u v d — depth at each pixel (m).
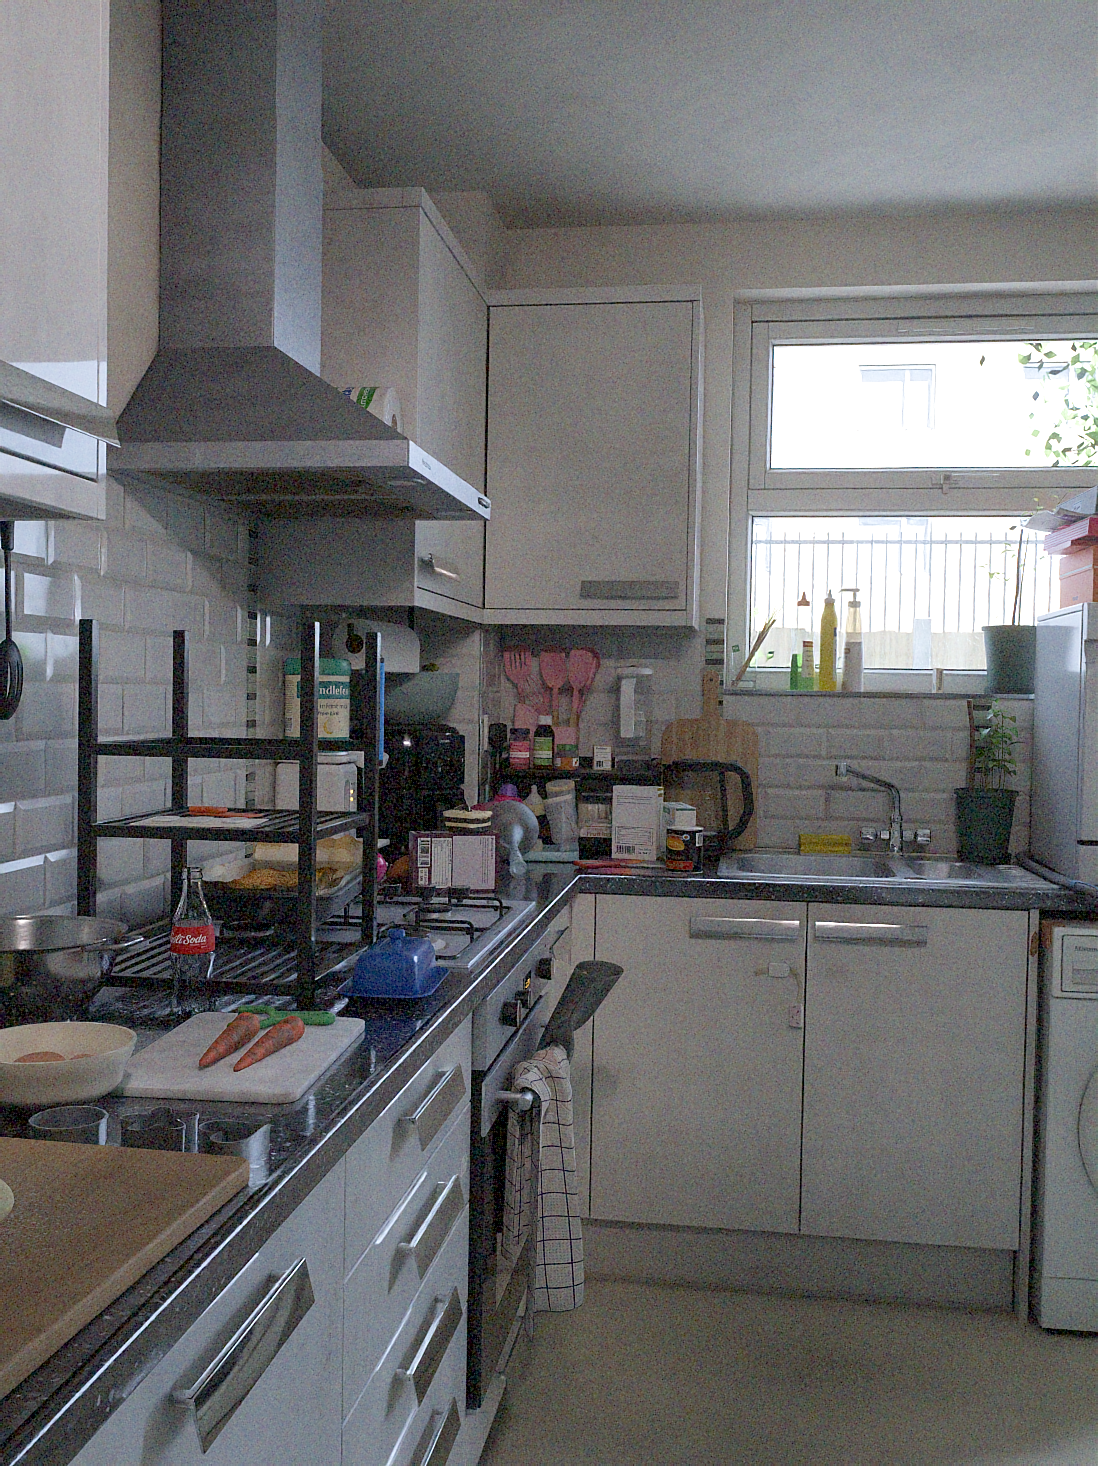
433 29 2.451
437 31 2.458
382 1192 1.439
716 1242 2.968
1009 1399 2.514
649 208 3.332
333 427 1.955
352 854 2.354
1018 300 3.425
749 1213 2.900
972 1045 2.821
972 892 2.793
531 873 2.913
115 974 1.665
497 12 2.385
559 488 3.179
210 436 1.968
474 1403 1.931
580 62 2.569
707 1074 2.905
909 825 3.388
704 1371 2.598
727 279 3.423
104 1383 0.772
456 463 2.898
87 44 1.282
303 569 2.598
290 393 2.029
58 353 1.242
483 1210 1.904
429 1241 1.543
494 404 3.197
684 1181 2.919
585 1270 3.013
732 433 3.535
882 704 3.387
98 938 1.578
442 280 2.733
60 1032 1.304
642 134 2.893
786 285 3.402
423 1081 1.612
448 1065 1.747
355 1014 1.619
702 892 2.876
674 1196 2.923
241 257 2.136
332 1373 1.275
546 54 2.539
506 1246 2.011
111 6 1.994
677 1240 2.980
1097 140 2.883
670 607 3.148
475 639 3.261
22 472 1.185
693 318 3.122
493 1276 1.990
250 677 2.586
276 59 2.122
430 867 2.605
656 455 3.143
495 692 3.469
